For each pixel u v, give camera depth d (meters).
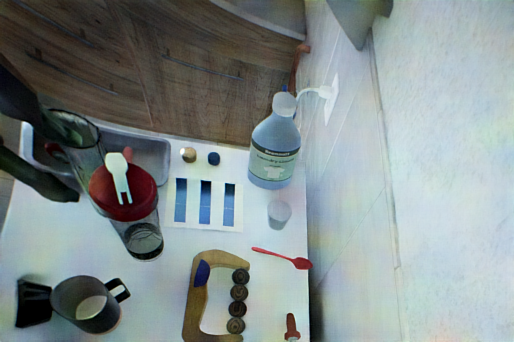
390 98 0.568
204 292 0.742
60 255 0.690
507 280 0.311
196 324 0.717
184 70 1.412
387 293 0.530
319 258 0.948
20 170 0.394
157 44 1.334
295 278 0.848
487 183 0.341
